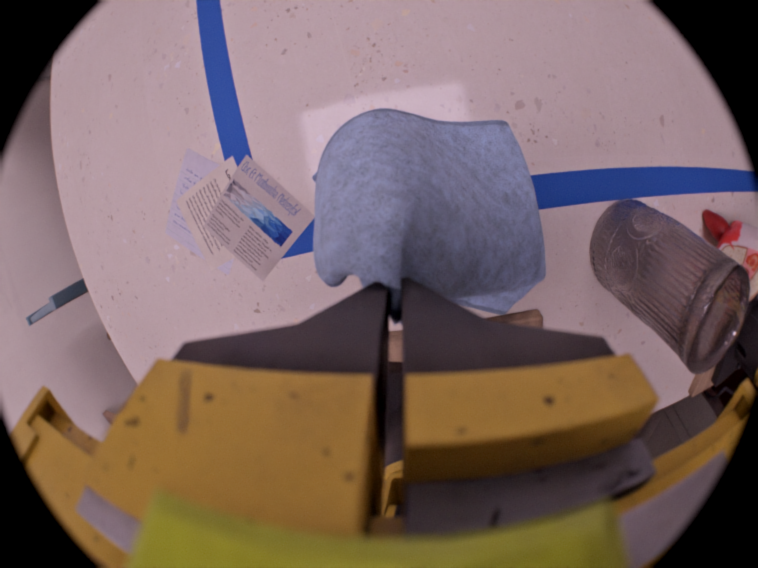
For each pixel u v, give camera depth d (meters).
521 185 0.171
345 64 0.173
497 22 0.142
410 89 0.176
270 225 0.230
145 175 0.225
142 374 0.359
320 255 0.119
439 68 0.166
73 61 0.161
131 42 0.161
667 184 0.161
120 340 0.338
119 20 0.144
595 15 0.116
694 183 0.151
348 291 0.246
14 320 0.356
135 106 0.195
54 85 0.174
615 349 0.233
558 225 0.199
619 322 0.221
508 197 0.167
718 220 0.136
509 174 0.170
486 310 0.233
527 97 0.164
